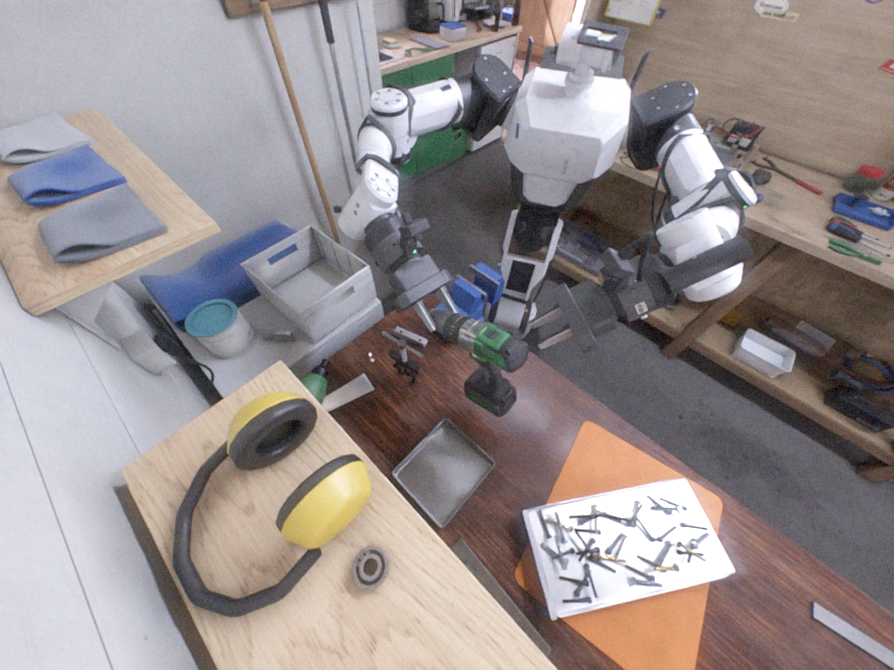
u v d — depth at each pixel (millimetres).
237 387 853
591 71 700
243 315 986
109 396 455
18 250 485
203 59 872
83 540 253
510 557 621
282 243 974
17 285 447
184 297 947
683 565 620
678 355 1971
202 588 264
